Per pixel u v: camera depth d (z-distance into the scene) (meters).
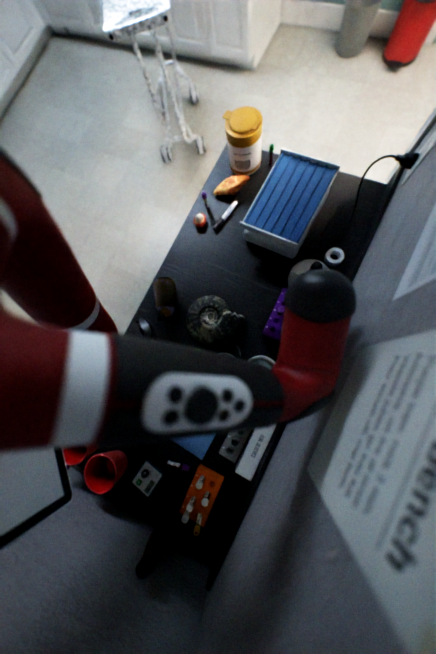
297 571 0.278
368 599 0.173
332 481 0.293
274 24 2.072
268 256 0.845
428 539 0.151
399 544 0.168
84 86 2.405
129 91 2.295
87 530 0.663
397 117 1.811
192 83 2.187
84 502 0.745
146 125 2.193
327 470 0.318
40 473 0.378
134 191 2.092
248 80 2.091
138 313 0.890
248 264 0.852
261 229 0.729
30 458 0.373
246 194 0.899
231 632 0.377
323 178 0.739
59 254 0.287
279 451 0.611
